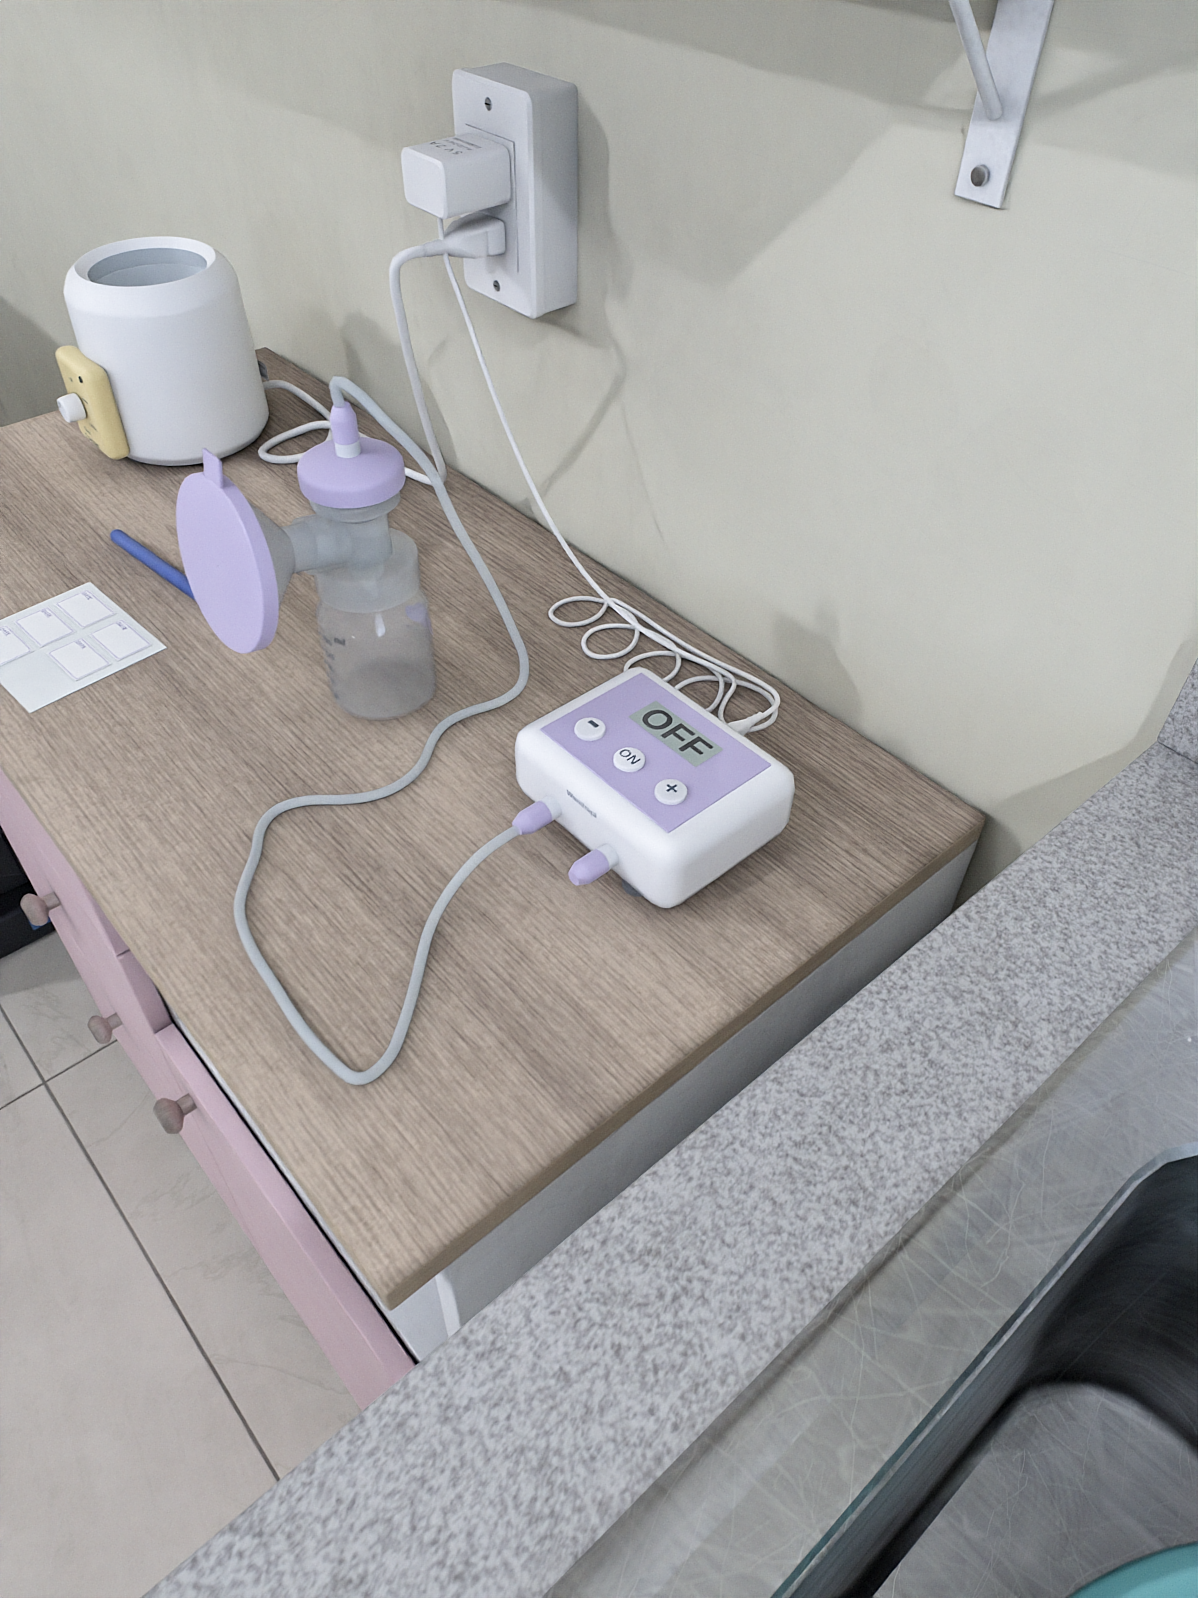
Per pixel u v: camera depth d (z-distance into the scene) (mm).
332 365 954
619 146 594
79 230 1265
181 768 623
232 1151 785
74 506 816
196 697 666
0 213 1456
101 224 1206
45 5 1056
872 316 524
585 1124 472
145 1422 1094
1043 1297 329
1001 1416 456
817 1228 340
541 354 728
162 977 523
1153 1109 366
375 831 590
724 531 672
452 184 595
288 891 561
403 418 904
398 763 627
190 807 601
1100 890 435
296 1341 1148
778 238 544
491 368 778
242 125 882
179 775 619
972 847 615
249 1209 935
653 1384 308
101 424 815
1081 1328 437
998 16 417
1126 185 414
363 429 903
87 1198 1253
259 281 985
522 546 784
